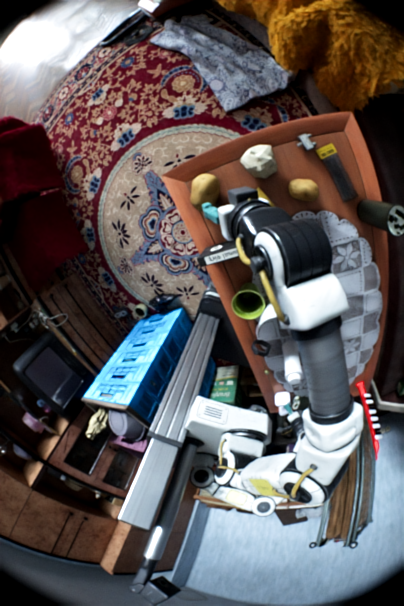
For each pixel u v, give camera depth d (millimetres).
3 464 504
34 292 1191
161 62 485
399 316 597
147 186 947
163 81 570
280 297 168
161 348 995
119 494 1048
